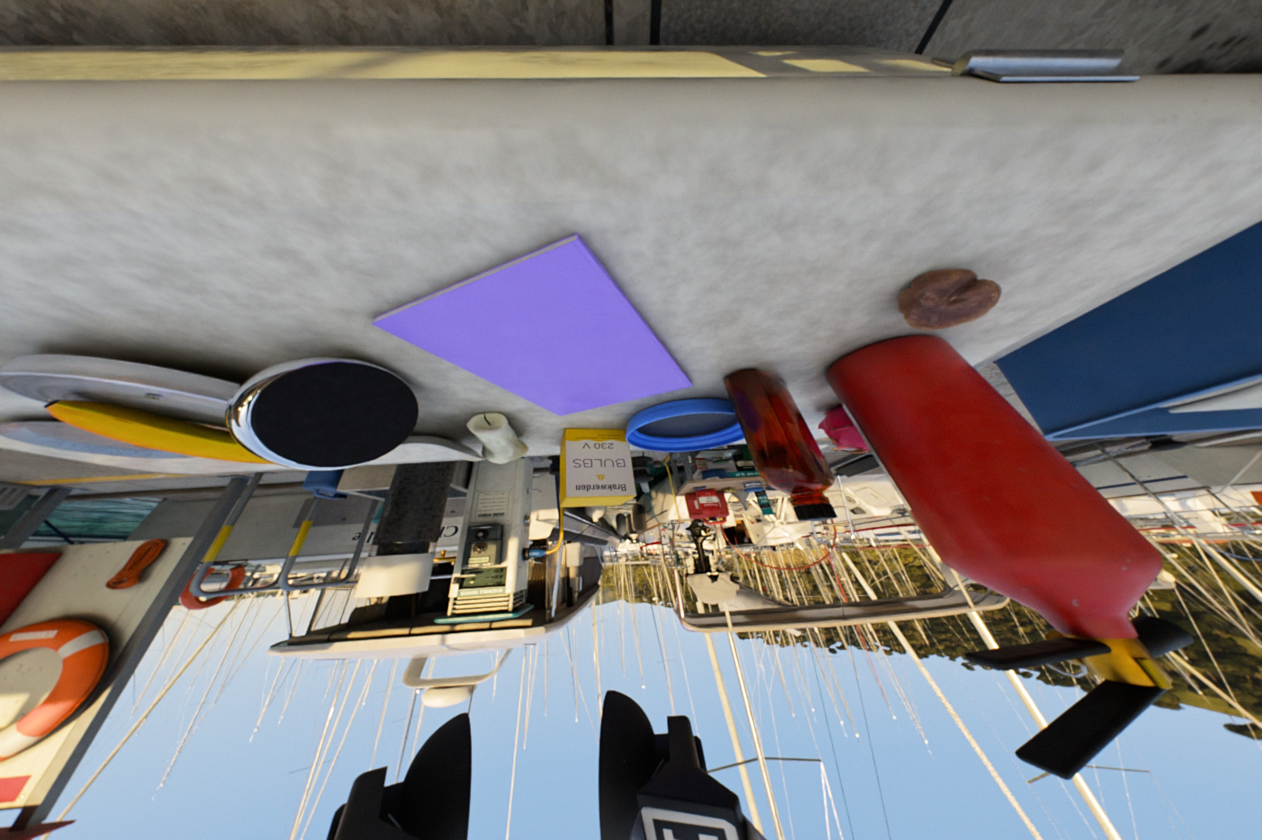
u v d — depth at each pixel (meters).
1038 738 0.188
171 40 0.431
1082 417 0.636
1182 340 0.521
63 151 0.152
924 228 0.215
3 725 1.529
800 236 0.214
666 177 0.177
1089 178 0.192
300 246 0.198
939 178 0.187
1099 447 2.837
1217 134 0.178
